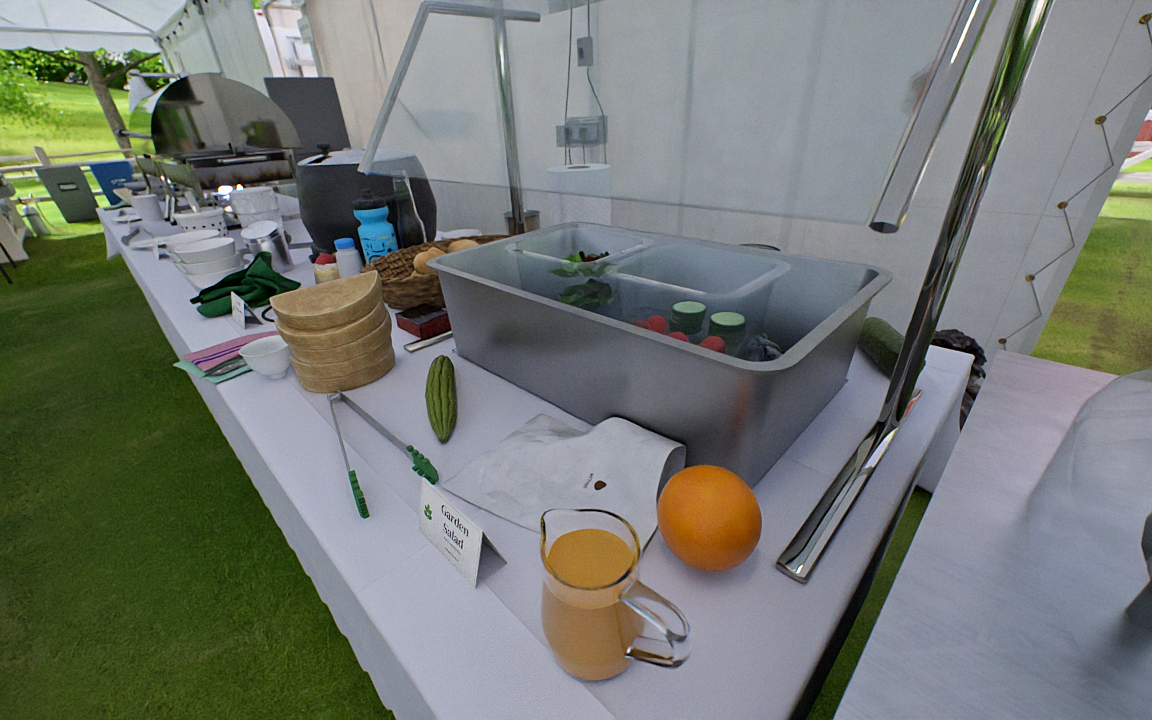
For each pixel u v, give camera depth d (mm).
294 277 1170
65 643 1160
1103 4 1081
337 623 1107
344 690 1032
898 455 483
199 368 722
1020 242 1328
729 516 336
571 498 453
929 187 1420
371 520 444
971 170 387
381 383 674
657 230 2176
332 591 587
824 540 387
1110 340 2211
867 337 649
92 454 1853
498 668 319
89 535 1475
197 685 1058
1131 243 3449
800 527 402
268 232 1153
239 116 1504
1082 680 189
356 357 635
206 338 856
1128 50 1080
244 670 1072
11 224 5594
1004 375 389
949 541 250
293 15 4735
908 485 452
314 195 1058
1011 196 1306
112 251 2620
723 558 339
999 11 1191
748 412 391
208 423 2004
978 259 1406
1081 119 1167
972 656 199
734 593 358
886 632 210
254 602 1235
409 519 442
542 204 2649
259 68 4896
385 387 663
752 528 341
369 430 573
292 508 510
